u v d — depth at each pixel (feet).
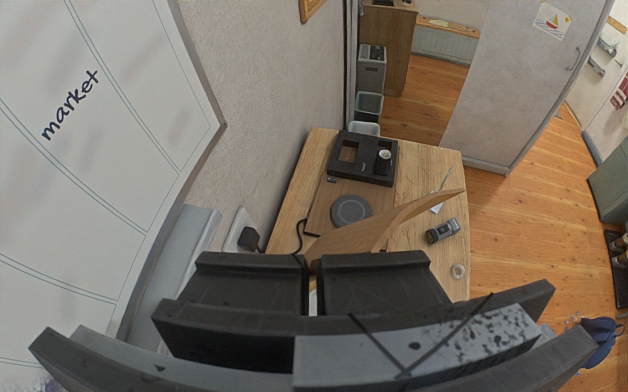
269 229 1.823
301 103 2.037
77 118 0.348
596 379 1.601
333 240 0.415
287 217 1.749
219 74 0.881
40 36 0.199
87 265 0.413
